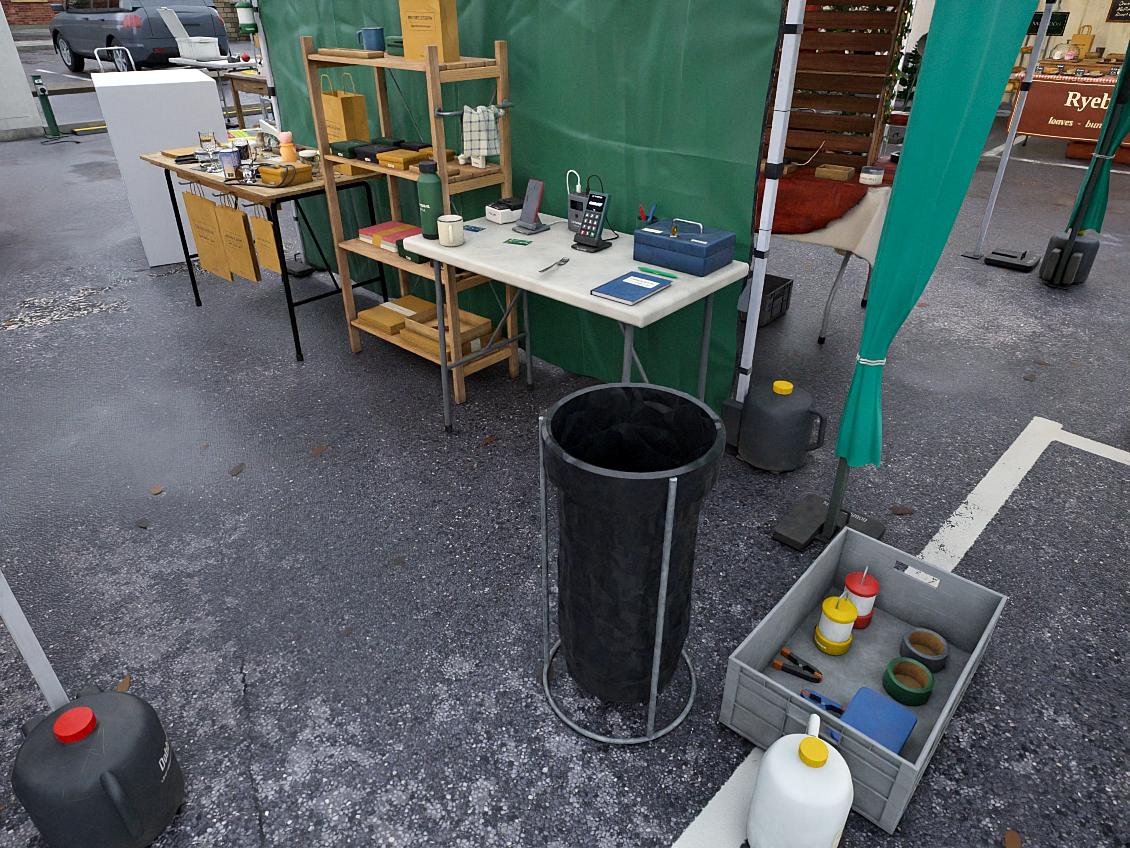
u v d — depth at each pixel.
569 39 2.508
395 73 3.187
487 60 2.541
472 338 3.015
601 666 1.576
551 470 1.387
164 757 1.444
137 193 4.224
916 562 1.849
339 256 3.153
